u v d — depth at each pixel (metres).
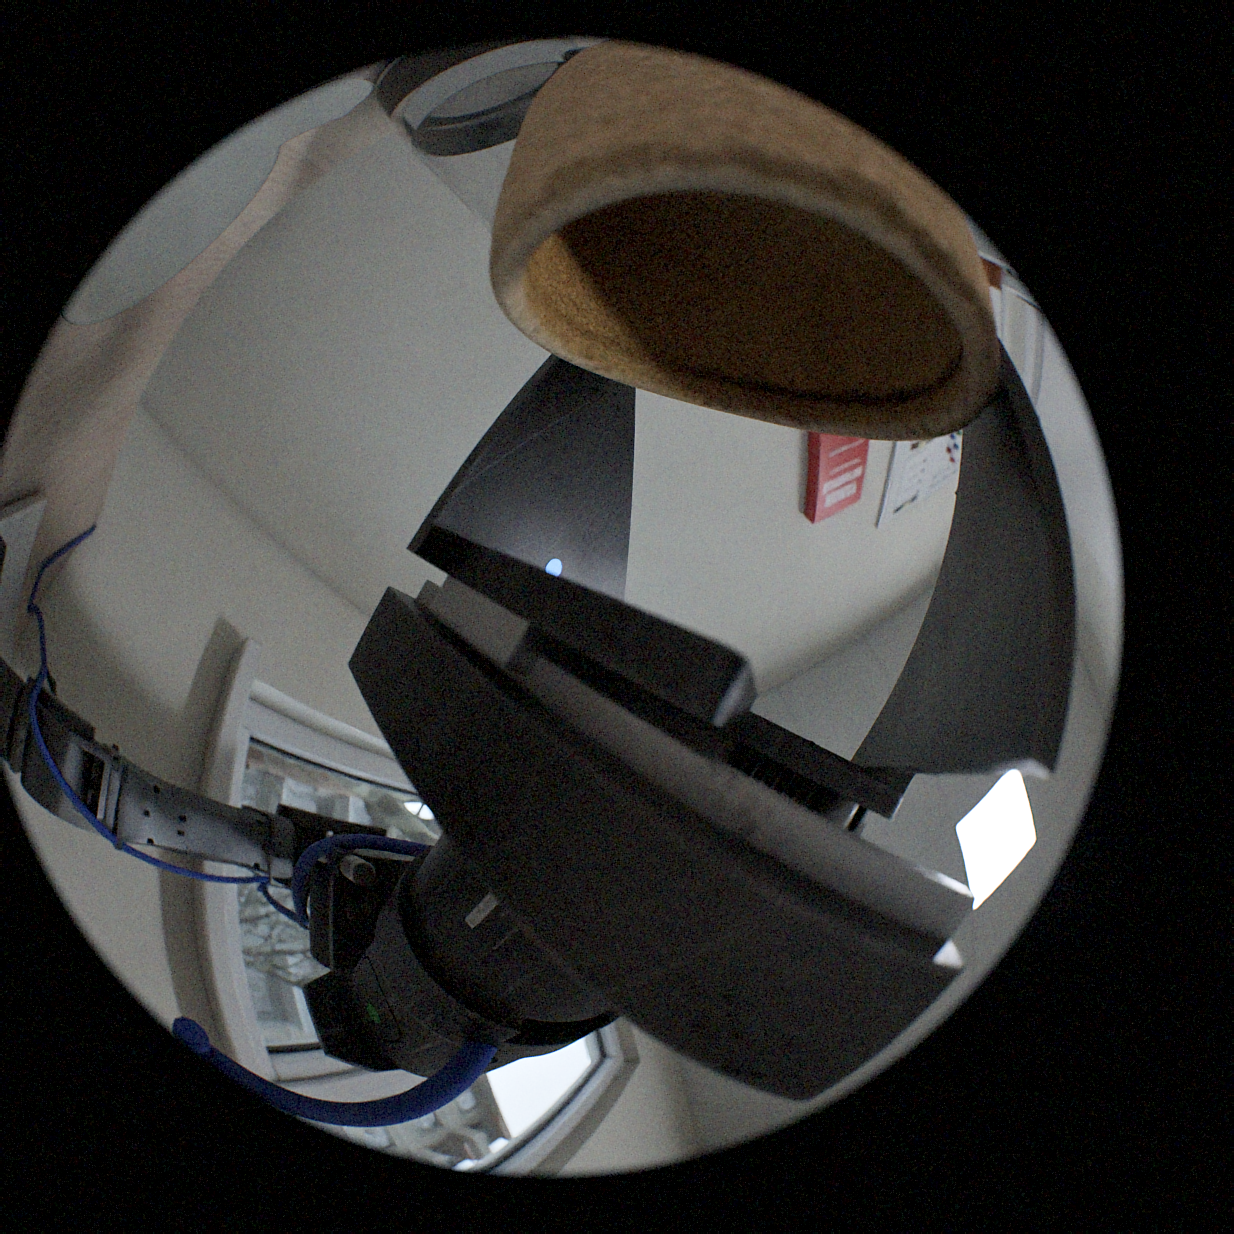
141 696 0.193
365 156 0.111
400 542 0.560
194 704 0.263
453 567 0.059
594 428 0.075
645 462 0.535
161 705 0.217
